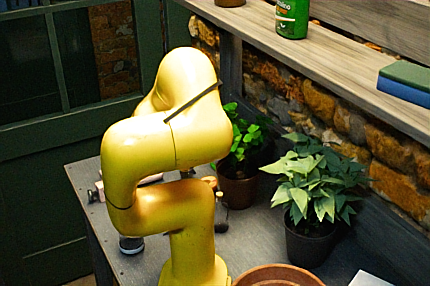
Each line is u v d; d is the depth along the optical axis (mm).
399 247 957
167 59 658
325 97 1193
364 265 1015
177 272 871
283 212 1170
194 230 808
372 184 1107
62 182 1883
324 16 1009
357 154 1138
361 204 1032
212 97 639
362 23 916
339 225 1125
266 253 1053
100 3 1635
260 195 1229
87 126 1813
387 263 1003
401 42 843
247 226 1130
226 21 1033
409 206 1020
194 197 788
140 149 600
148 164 609
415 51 821
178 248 834
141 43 1767
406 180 1022
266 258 1041
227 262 1033
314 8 1031
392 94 713
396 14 836
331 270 1006
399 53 854
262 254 1051
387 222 971
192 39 1815
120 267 1026
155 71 1846
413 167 1007
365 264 1018
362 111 1079
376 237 1015
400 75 700
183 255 837
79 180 1300
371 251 1042
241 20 1037
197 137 618
